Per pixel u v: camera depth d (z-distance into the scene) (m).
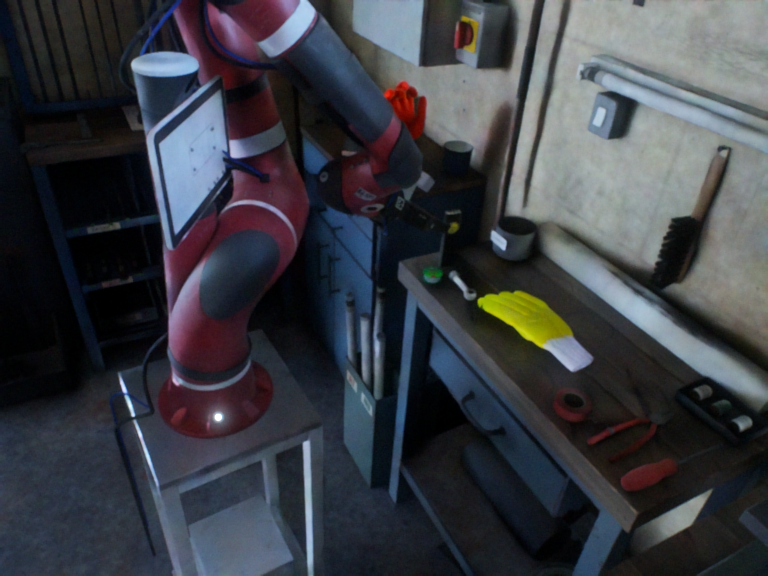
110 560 1.686
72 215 1.990
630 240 1.335
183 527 1.044
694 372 1.132
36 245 2.086
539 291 1.326
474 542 1.541
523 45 1.498
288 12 0.763
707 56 1.080
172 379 1.052
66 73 2.174
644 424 1.020
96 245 2.260
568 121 1.420
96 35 2.152
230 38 0.906
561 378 1.101
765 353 1.110
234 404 1.060
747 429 1.017
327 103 0.858
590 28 1.300
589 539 1.021
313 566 1.347
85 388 2.216
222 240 0.891
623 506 0.896
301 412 1.099
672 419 1.031
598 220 1.407
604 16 1.260
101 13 2.122
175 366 1.006
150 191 2.182
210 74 0.922
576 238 1.486
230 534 1.422
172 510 1.006
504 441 1.201
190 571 1.121
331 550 1.743
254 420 1.068
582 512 1.629
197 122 0.823
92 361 2.249
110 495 1.855
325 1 2.452
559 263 1.415
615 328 1.231
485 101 1.687
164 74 0.741
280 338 2.500
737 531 0.858
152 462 0.993
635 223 1.311
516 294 1.294
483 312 1.202
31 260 2.107
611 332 1.219
